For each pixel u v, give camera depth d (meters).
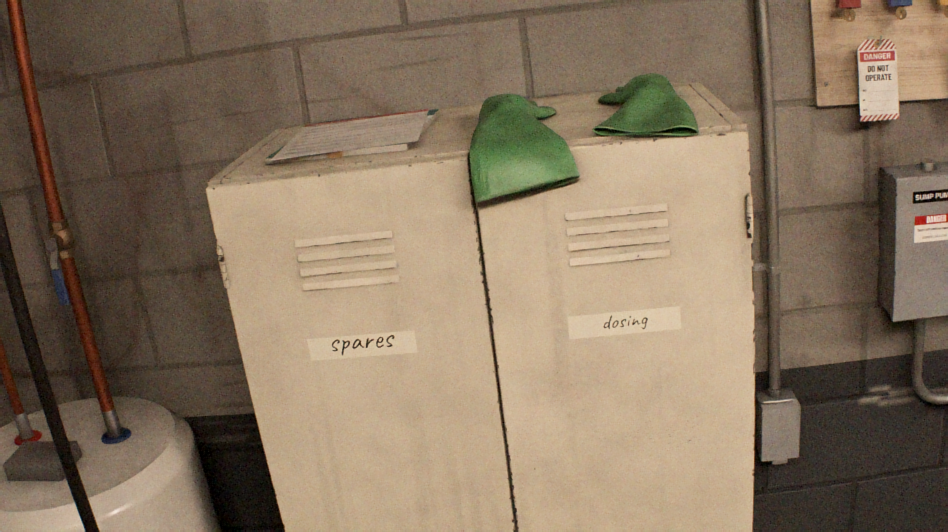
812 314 1.754
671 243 1.291
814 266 1.722
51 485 1.493
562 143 1.258
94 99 1.720
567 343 1.352
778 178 1.673
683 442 1.392
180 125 1.726
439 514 1.466
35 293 1.869
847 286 1.730
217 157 1.741
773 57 1.601
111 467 1.540
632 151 1.253
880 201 1.659
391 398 1.403
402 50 1.651
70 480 1.235
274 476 1.467
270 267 1.348
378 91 1.678
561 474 1.425
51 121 1.741
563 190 1.278
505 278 1.326
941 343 1.753
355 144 1.386
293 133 1.621
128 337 1.884
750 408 1.365
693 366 1.349
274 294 1.362
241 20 1.652
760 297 1.751
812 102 1.621
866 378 1.790
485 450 1.420
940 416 1.806
